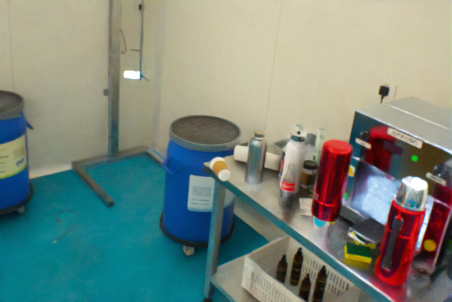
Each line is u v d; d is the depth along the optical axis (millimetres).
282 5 2607
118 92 3472
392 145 1634
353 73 2314
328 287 2350
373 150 1698
